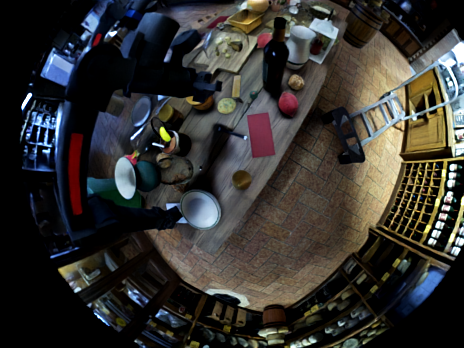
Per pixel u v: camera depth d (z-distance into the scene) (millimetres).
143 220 214
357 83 1274
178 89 187
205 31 567
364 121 957
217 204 428
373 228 965
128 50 81
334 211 1117
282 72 371
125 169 352
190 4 1707
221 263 1092
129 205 900
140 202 1136
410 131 981
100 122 1428
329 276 972
